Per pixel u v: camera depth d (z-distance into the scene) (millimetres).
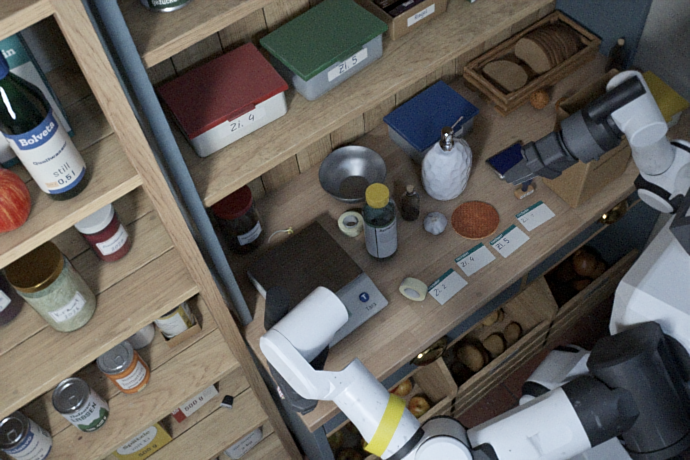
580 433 871
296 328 934
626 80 1104
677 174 1284
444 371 1795
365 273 1413
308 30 1191
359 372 935
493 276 1420
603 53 1748
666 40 1595
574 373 1486
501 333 2160
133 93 883
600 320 2264
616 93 1103
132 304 1158
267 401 1641
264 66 1149
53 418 1394
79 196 910
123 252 1204
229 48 1243
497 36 1734
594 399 874
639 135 1113
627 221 2038
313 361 998
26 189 879
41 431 1327
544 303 1931
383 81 1202
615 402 865
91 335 1131
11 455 1287
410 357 1357
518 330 2110
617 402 865
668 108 1540
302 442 1897
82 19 721
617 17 1640
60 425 1384
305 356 940
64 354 1116
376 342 1362
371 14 1199
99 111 998
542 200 1515
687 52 1561
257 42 1273
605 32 1702
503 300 1557
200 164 1134
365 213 1405
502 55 1745
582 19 1746
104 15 766
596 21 1708
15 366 1111
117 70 900
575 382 907
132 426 1370
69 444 1360
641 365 860
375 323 1385
